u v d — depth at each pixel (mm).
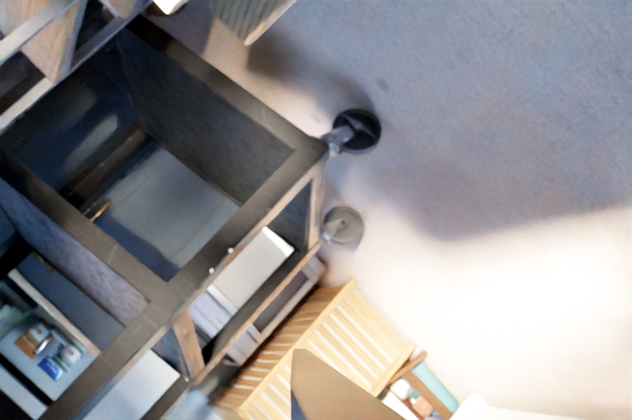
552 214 1885
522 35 1539
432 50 1744
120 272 1866
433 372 3115
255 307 2438
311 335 2876
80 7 1557
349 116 2078
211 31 2327
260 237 2983
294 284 2974
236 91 2071
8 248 2484
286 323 3131
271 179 1970
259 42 2195
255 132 2106
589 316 2097
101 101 2732
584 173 1707
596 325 2106
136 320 1818
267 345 3091
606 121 1557
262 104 2058
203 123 2289
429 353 3002
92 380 1762
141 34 2133
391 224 2455
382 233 2540
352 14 1837
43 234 2201
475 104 1780
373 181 2336
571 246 1926
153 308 1830
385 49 1850
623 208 1706
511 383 2715
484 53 1644
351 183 2434
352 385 85
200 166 2551
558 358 2371
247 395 2807
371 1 1760
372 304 3023
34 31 1452
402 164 2163
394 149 2135
